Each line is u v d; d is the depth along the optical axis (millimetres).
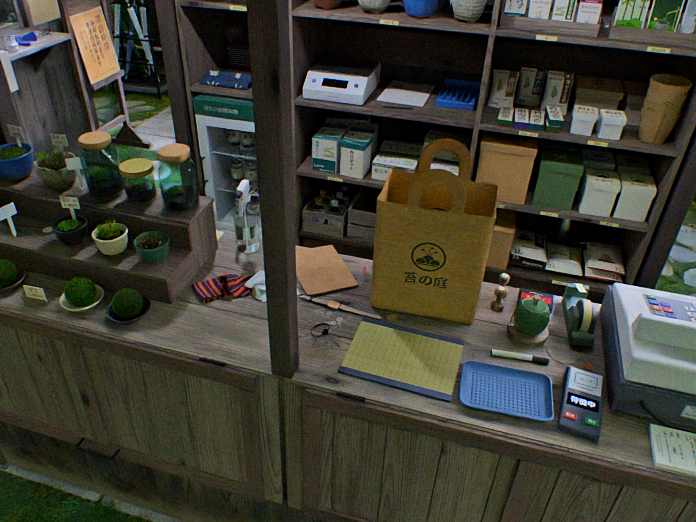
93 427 1614
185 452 1564
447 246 1344
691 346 1177
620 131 2267
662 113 2177
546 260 2691
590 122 2284
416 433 1256
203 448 1529
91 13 3584
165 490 1774
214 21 2778
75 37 3481
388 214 1335
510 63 2634
